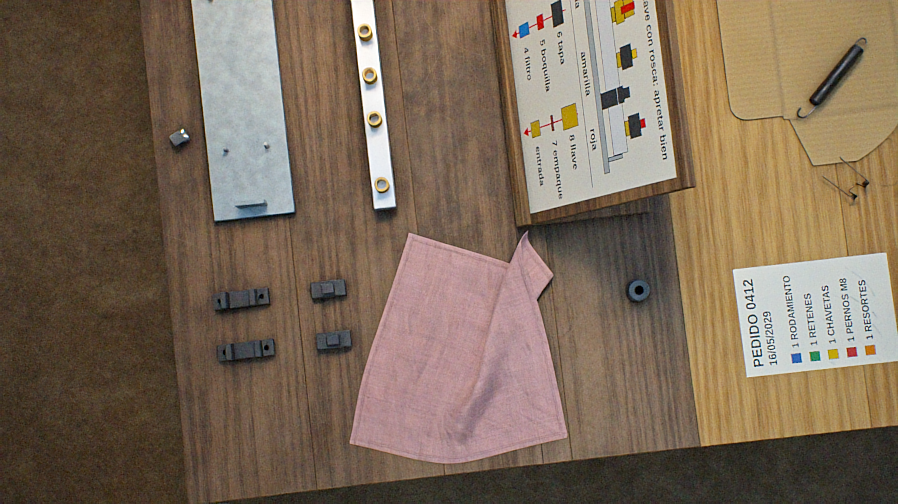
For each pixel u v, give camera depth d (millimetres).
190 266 1614
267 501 2367
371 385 1602
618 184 1419
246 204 1577
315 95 1628
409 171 1621
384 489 2367
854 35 1626
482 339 1605
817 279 1608
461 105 1626
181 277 1613
